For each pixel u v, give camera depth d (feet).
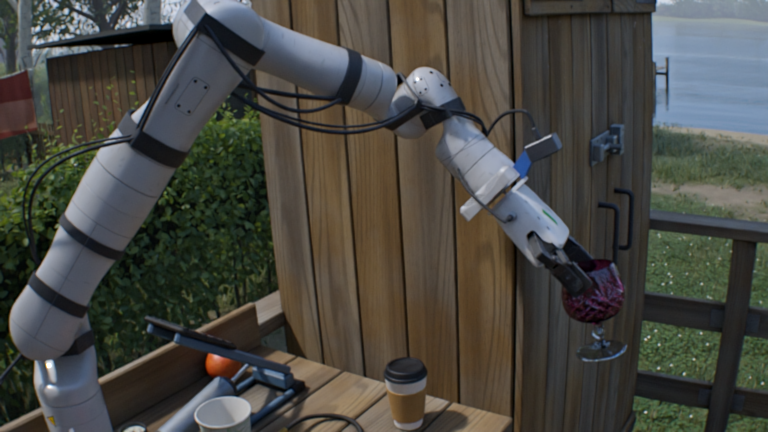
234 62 2.330
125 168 2.378
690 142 32.007
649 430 8.474
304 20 3.817
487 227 3.492
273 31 2.687
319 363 4.085
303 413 3.546
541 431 4.017
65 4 57.721
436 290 3.781
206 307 13.289
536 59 3.299
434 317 3.838
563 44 3.605
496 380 3.706
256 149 15.093
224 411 3.072
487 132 3.158
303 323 4.473
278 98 4.082
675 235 18.353
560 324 4.035
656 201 22.322
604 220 4.599
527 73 3.219
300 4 3.803
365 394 3.708
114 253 2.483
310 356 4.523
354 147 3.848
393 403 3.293
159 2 31.702
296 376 3.941
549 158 3.568
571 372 4.373
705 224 5.659
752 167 26.852
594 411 5.082
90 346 2.742
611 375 5.383
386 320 4.049
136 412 3.533
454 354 3.826
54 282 2.421
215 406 3.052
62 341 2.491
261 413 3.493
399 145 3.671
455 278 3.694
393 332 4.043
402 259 3.868
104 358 12.499
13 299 10.567
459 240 3.610
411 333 3.966
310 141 4.023
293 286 4.433
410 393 3.241
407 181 3.703
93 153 10.630
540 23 3.307
